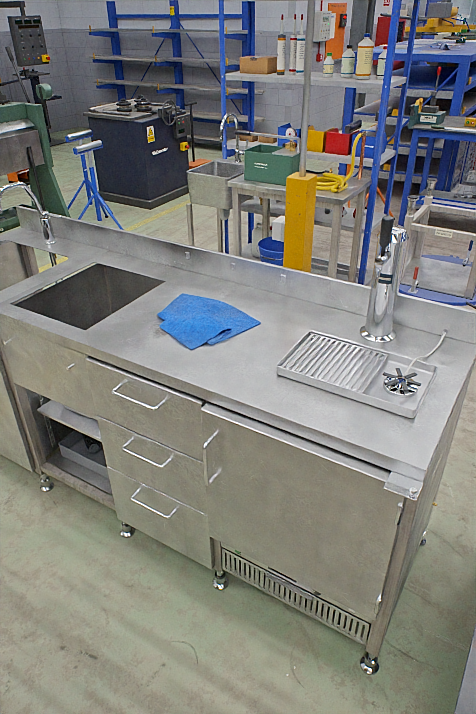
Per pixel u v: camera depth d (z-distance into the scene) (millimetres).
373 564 1341
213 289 1891
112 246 2179
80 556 2022
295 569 1530
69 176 6542
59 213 4654
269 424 1340
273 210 3728
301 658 1699
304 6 6668
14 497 2269
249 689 1624
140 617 1818
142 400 1557
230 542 1642
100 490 2297
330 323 1682
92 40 8231
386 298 1517
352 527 1316
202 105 7784
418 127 4401
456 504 2213
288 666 1679
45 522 2157
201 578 1940
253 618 1811
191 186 3413
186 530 1786
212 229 4950
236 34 6673
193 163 5971
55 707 1588
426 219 3295
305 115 1713
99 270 2215
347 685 1631
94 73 8508
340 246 4573
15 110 4165
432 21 5127
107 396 1644
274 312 1746
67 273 2017
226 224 3929
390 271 1471
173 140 5485
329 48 7559
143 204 5451
